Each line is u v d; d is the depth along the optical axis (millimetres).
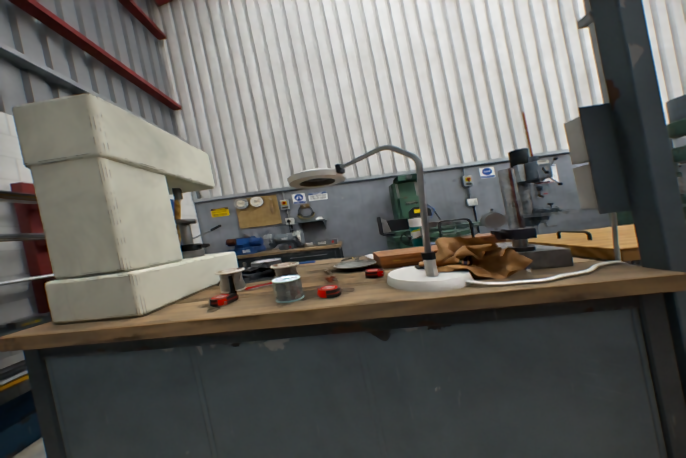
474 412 430
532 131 2950
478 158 3005
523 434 425
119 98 2446
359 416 446
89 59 2222
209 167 894
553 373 418
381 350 440
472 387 429
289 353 453
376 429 444
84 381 486
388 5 3067
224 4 3196
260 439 461
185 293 627
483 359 427
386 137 3119
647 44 390
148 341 468
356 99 3099
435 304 407
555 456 422
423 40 3040
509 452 427
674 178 392
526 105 2948
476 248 506
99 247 503
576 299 389
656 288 381
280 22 3147
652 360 403
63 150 500
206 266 738
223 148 3261
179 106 3184
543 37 2915
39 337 464
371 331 440
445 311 406
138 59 2824
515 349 422
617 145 434
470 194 2994
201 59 3238
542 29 2913
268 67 3207
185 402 471
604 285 386
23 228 1447
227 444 466
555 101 2923
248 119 3210
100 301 501
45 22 1846
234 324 434
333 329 440
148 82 2699
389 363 439
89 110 495
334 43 3102
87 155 498
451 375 431
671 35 2812
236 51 3200
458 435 433
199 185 828
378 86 3099
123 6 2762
